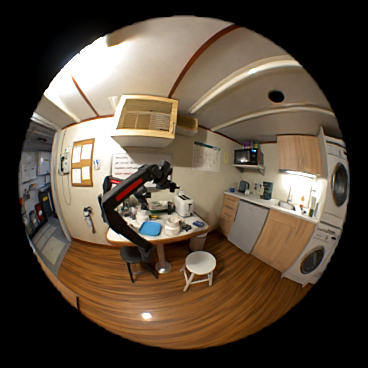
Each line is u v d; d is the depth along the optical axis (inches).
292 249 11.81
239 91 15.45
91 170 28.24
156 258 39.23
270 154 44.31
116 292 9.69
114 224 8.32
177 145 45.17
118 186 10.12
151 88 18.24
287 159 26.74
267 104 14.56
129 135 22.75
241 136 52.09
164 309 9.08
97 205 31.86
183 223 33.21
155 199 44.79
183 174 48.97
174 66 9.82
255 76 6.04
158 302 12.36
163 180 17.22
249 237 39.19
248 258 33.97
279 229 23.92
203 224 32.00
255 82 8.55
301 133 12.86
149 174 13.96
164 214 39.29
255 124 31.50
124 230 10.13
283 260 13.54
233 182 67.53
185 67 10.13
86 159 26.04
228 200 60.36
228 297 12.97
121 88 13.95
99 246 31.60
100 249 30.04
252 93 13.65
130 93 18.13
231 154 62.45
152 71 10.71
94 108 16.90
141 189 25.55
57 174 14.86
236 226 49.91
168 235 25.42
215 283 23.09
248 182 64.77
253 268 25.01
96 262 19.55
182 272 31.46
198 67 9.91
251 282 16.49
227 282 22.05
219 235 63.20
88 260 16.83
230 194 57.18
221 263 35.78
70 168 21.23
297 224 14.65
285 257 13.42
